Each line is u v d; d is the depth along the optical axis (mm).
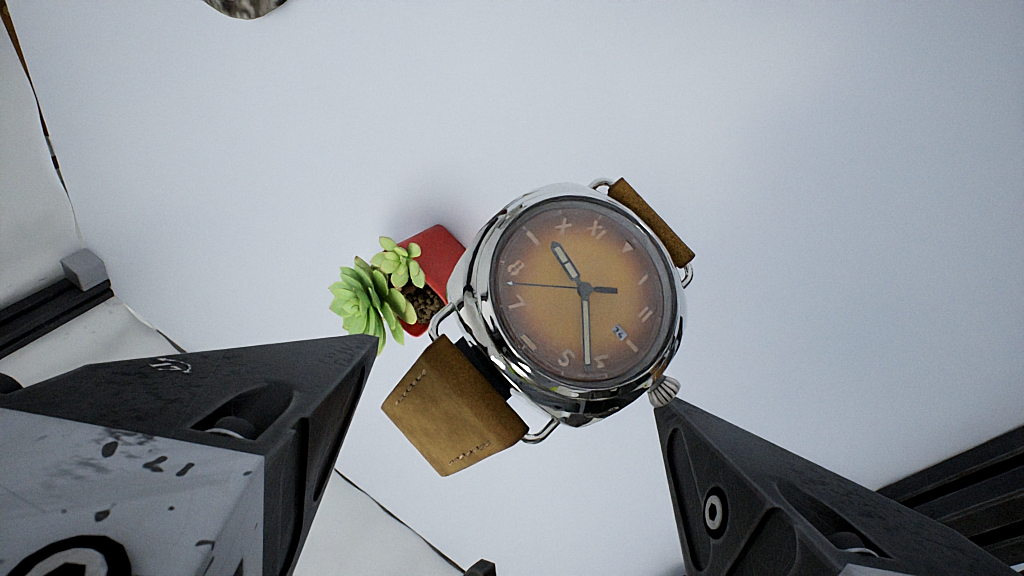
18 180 648
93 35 484
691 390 372
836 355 306
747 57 248
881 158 244
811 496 85
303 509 82
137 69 480
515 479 548
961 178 234
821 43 232
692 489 104
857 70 231
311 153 429
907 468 324
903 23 215
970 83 215
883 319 283
